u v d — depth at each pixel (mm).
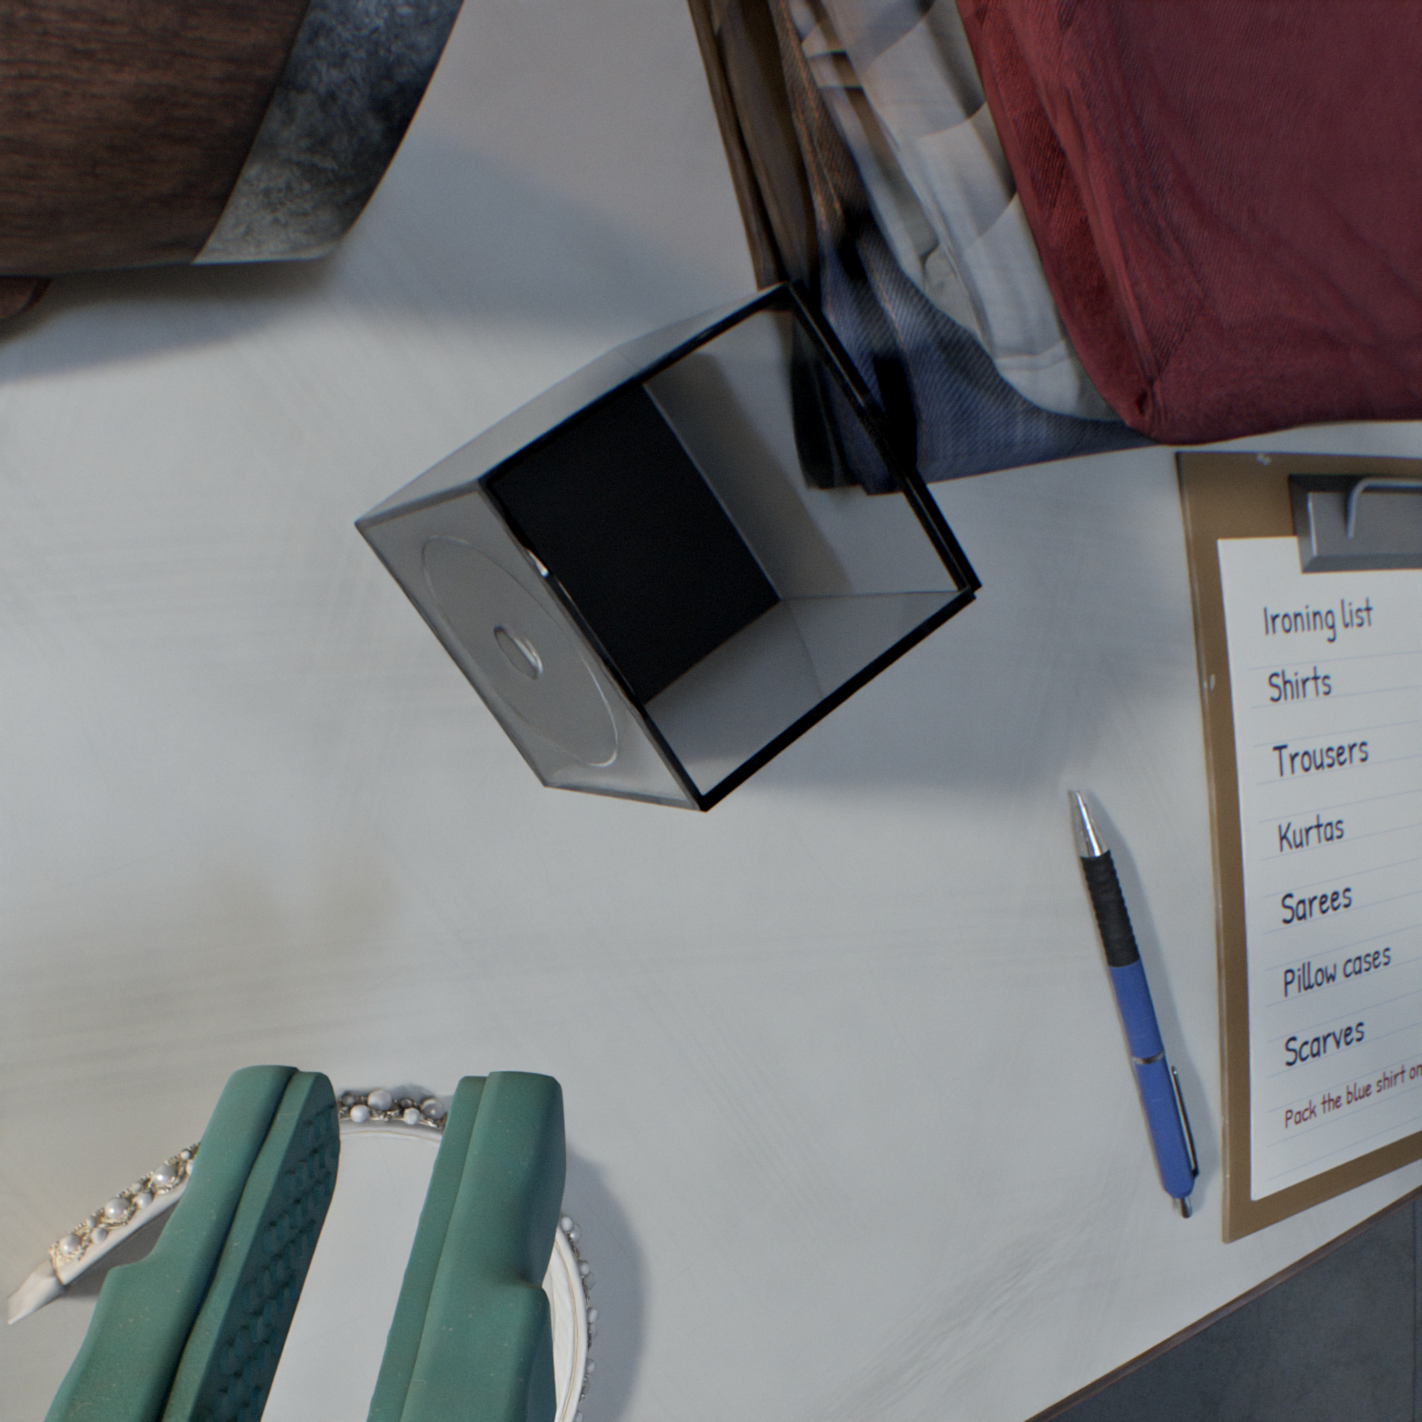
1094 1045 453
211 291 280
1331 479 418
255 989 341
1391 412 323
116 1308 150
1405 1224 1738
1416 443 435
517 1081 175
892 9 260
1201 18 261
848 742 385
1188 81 263
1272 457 408
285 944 340
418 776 340
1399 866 483
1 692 293
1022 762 409
